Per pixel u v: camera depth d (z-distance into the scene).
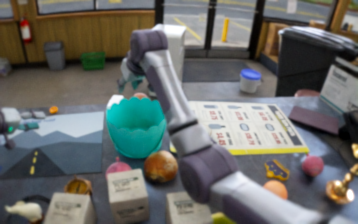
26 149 0.676
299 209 0.258
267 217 0.267
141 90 3.135
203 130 0.427
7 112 0.545
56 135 0.751
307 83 1.920
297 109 0.995
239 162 0.709
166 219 0.505
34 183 0.571
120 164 0.579
